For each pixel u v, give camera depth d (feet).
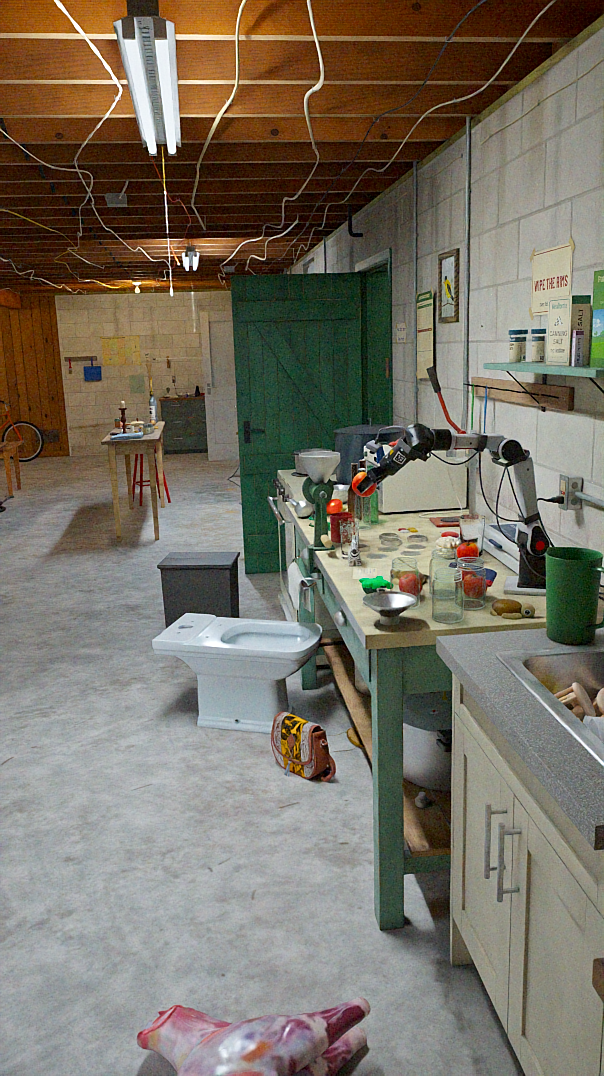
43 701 12.665
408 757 8.493
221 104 10.067
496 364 8.719
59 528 24.935
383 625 6.922
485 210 10.329
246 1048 5.526
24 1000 6.841
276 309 17.911
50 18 7.304
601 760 4.467
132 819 9.415
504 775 5.478
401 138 11.669
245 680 11.401
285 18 7.535
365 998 6.743
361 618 7.114
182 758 10.770
